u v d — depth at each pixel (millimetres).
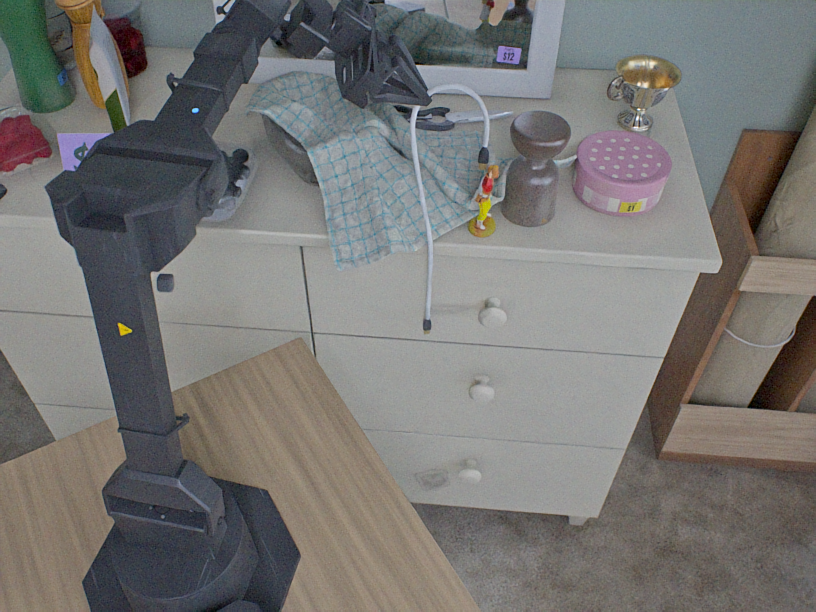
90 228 509
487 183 910
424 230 965
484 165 934
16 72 1118
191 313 1130
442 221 973
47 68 1119
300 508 833
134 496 659
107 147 578
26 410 1770
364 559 794
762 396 1664
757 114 1293
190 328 1157
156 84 1211
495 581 1502
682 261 949
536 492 1430
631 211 992
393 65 799
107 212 525
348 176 985
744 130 1310
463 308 1070
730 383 1546
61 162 1072
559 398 1206
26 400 1789
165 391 601
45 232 1031
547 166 946
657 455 1685
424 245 963
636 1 1168
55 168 1062
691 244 965
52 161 1073
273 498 841
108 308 546
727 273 1340
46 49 1110
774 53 1211
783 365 1572
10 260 1079
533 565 1525
